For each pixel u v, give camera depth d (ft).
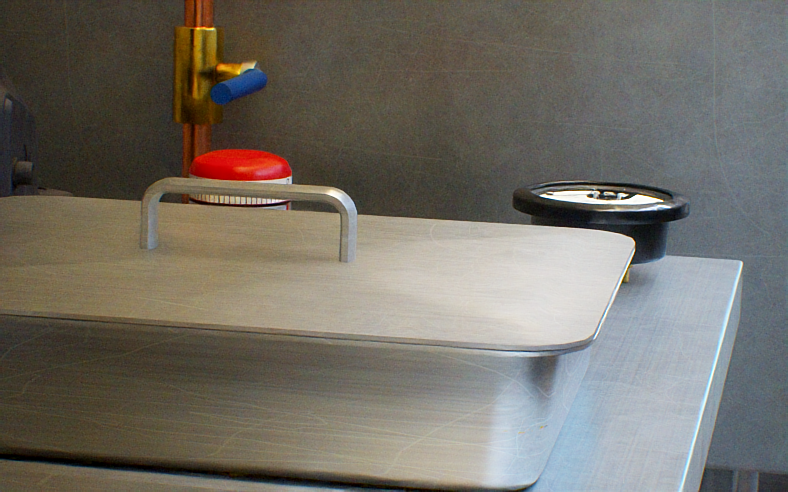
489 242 3.309
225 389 2.793
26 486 2.606
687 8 5.136
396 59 5.294
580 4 5.183
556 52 5.214
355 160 5.358
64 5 5.436
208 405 2.803
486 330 2.735
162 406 2.816
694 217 5.218
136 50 5.419
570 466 2.938
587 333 2.742
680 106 5.179
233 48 5.370
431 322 2.757
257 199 4.256
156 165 5.461
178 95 5.191
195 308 2.804
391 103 5.315
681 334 3.769
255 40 5.355
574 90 5.222
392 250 3.218
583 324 2.793
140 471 2.850
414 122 5.312
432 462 2.769
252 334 2.721
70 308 2.788
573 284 3.045
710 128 5.174
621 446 3.045
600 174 5.245
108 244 3.192
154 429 2.827
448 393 2.738
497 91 5.259
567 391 3.020
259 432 2.801
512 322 2.756
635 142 5.215
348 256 3.111
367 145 5.345
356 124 5.342
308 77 5.345
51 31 5.454
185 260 3.090
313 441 2.791
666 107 5.186
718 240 5.216
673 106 5.182
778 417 5.262
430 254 3.196
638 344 3.681
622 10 5.166
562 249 3.270
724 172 5.185
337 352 2.750
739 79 5.140
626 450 3.025
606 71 5.199
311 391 2.771
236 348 2.773
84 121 5.479
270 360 2.770
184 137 5.236
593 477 2.889
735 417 5.283
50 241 3.201
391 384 2.749
